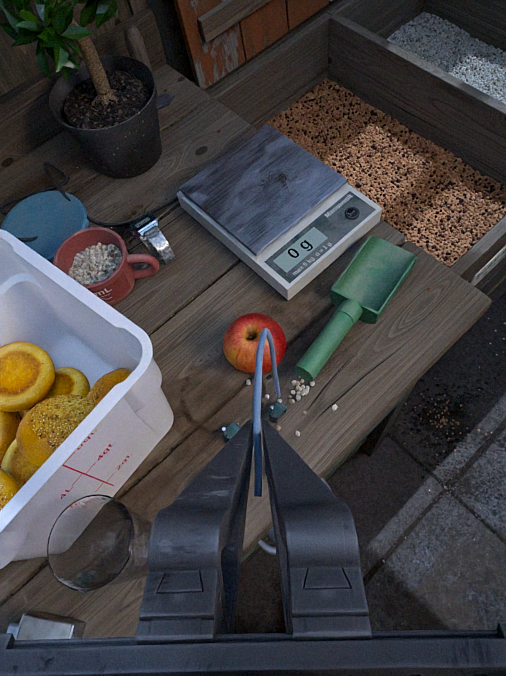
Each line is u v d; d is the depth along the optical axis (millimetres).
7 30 530
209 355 589
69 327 580
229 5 775
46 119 743
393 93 942
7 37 681
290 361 577
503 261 885
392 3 1045
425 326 582
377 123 975
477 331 1498
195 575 135
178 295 629
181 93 792
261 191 632
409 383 556
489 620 1178
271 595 1237
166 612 126
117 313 408
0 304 507
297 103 1028
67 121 681
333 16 938
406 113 950
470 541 1253
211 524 138
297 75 982
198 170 719
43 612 479
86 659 119
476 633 123
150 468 539
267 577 1255
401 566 1242
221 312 613
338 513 140
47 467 357
